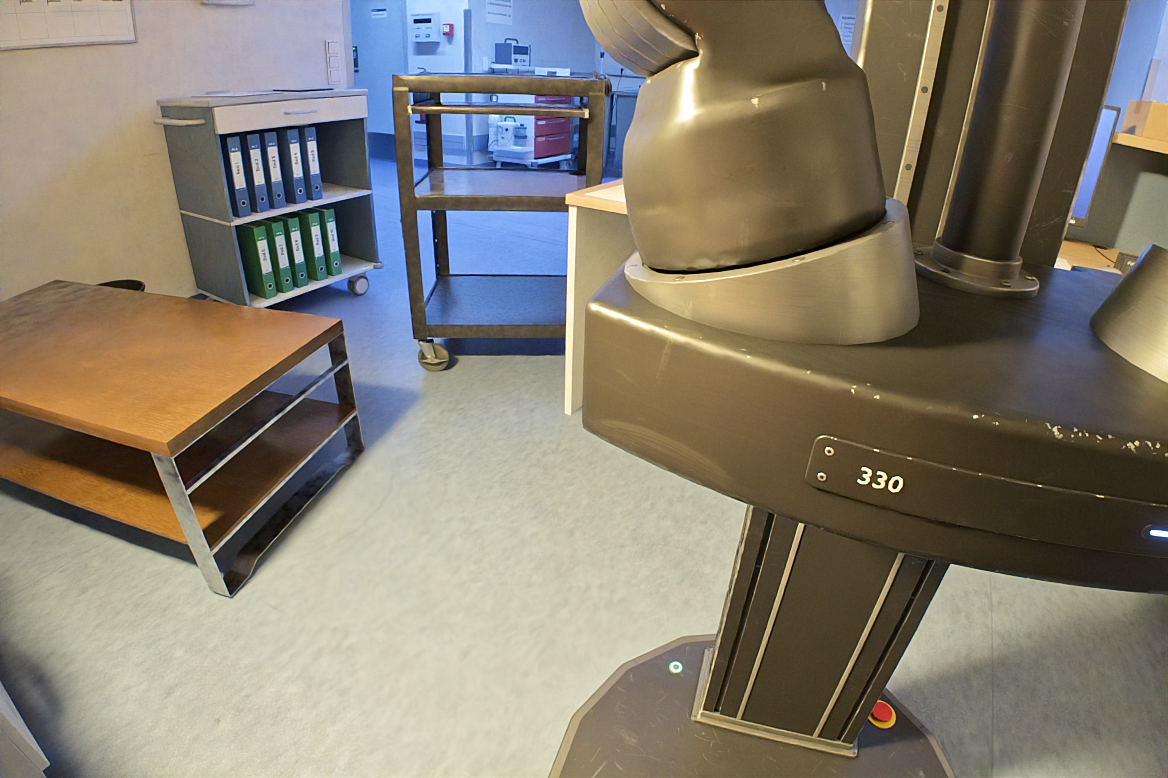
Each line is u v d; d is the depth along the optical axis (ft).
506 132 17.660
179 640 3.480
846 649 2.175
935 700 3.490
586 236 5.714
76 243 6.360
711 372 0.849
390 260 10.798
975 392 0.747
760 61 0.806
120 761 2.687
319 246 8.181
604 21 0.914
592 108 5.893
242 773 2.786
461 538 4.664
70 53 5.677
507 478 5.398
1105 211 5.212
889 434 0.751
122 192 6.721
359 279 9.031
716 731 2.547
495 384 6.933
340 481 5.159
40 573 3.736
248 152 6.826
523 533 4.772
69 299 4.997
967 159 1.131
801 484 0.840
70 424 3.360
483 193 6.402
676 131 0.814
